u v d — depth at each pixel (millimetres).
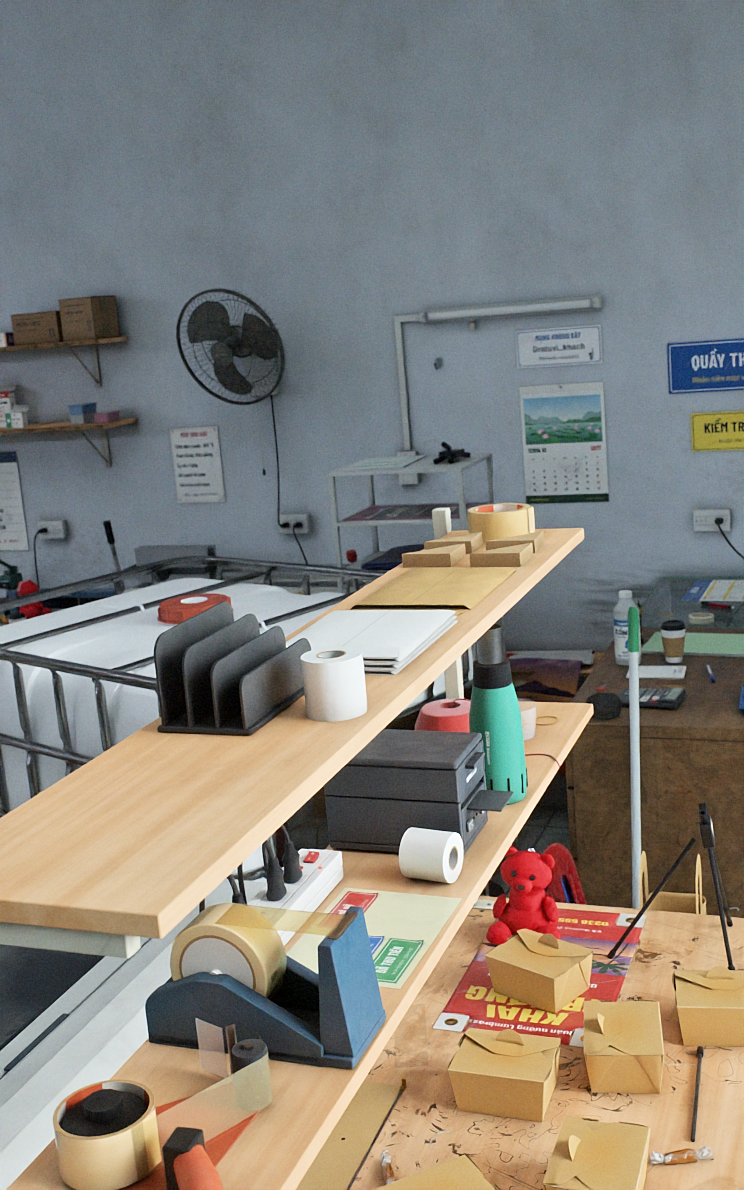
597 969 2094
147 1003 1273
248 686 1239
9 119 5147
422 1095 1803
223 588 3805
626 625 3543
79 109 5031
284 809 1062
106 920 892
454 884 1572
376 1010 1263
